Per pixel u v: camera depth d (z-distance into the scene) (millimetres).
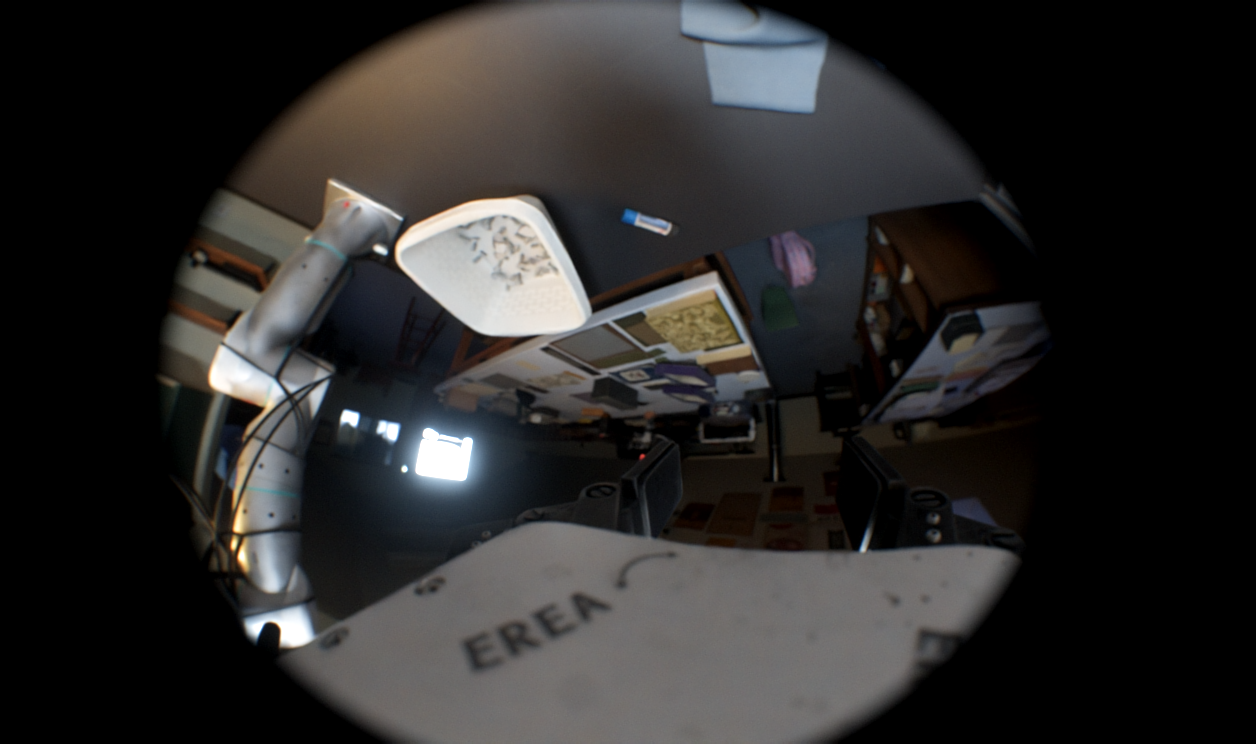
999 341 420
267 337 196
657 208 360
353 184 250
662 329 794
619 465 4689
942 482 1351
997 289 336
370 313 2116
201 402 302
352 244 301
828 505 1964
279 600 100
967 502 992
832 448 2870
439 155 246
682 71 138
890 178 180
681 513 2748
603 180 315
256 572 99
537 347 1082
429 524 2888
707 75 137
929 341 620
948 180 122
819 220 307
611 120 216
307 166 173
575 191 337
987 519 715
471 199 340
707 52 106
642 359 1108
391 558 1468
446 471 4787
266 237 507
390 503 3326
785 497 2380
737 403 1465
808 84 107
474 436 5427
